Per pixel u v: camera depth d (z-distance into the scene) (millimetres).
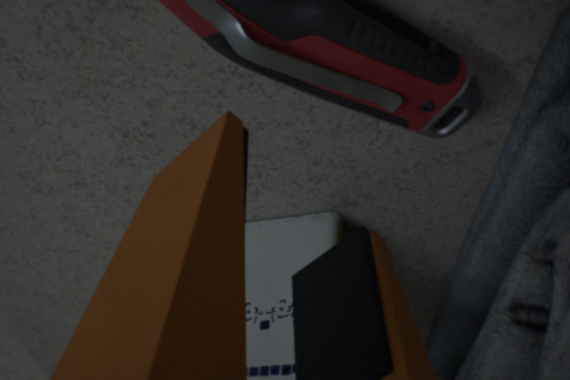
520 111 242
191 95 258
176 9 203
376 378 106
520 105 247
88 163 294
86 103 267
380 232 312
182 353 69
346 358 111
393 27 217
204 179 97
